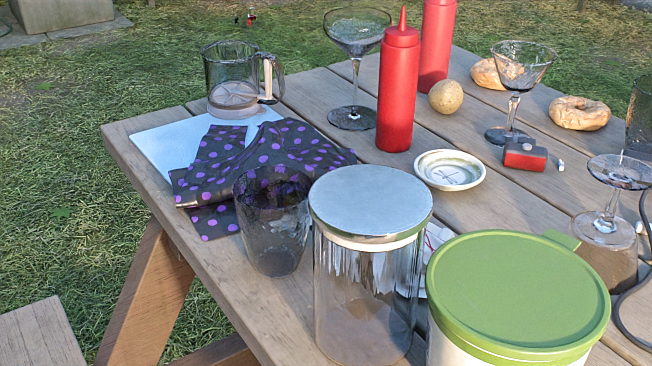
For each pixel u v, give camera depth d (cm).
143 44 326.9
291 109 104.5
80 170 224.6
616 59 314.5
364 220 49.9
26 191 211.7
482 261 53.8
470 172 85.1
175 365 101.3
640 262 71.1
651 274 68.5
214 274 69.2
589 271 52.6
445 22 100.9
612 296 66.4
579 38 337.2
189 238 74.5
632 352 60.0
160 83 287.5
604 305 49.1
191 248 73.2
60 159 231.5
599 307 49.2
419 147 92.7
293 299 66.0
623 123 99.5
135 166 88.1
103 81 288.3
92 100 273.2
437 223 77.1
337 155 85.9
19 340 100.2
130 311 92.5
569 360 47.0
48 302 107.4
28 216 201.8
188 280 96.0
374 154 91.0
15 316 104.6
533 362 46.2
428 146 93.0
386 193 53.1
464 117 100.9
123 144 93.3
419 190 53.6
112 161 230.5
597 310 48.9
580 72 295.1
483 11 375.9
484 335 46.7
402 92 85.9
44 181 218.5
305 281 68.3
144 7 381.3
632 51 324.2
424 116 101.2
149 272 91.0
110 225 198.0
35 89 282.2
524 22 360.2
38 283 175.4
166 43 330.8
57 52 319.5
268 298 66.1
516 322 47.8
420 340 61.3
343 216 50.4
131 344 95.6
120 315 94.0
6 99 273.5
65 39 333.6
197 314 165.6
